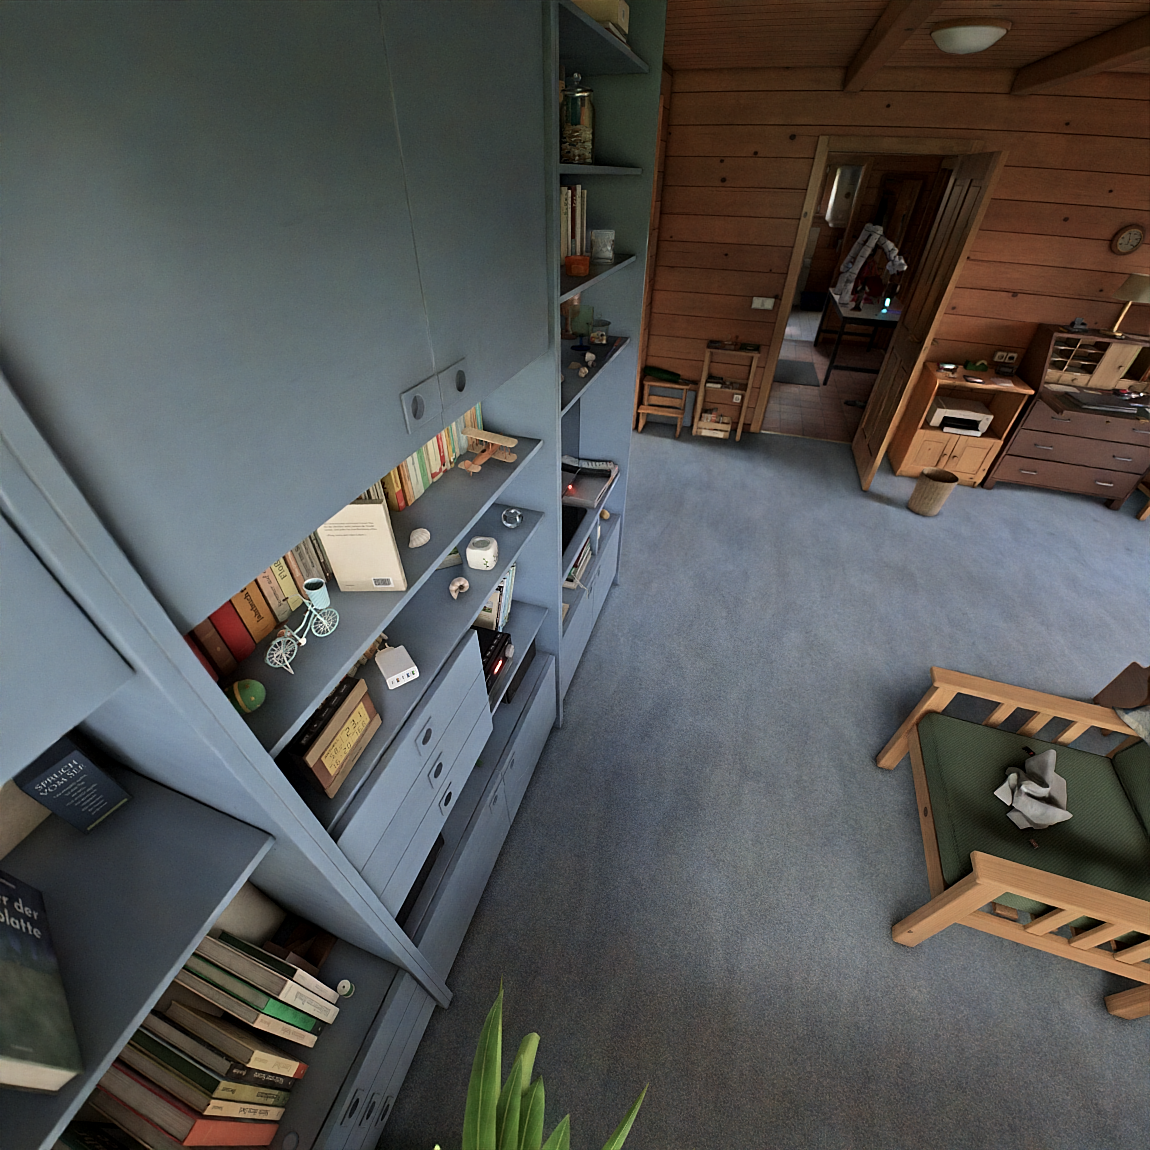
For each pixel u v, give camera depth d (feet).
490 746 4.968
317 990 3.137
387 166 1.769
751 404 14.188
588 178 5.549
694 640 8.202
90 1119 2.485
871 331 21.596
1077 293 10.392
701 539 10.417
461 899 4.429
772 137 10.523
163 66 1.051
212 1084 2.396
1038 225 9.954
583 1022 4.479
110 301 1.073
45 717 1.119
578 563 6.781
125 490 1.191
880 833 5.779
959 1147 3.780
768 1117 3.970
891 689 7.409
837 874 5.442
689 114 10.725
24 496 0.967
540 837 5.783
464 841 4.263
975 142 9.499
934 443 11.795
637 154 5.272
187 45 1.083
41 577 1.061
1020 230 10.101
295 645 2.276
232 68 1.190
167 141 1.099
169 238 1.156
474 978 4.737
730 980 4.716
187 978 2.743
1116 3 5.250
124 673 1.277
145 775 2.216
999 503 11.603
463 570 3.968
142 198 1.082
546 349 3.628
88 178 0.980
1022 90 8.489
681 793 6.192
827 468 12.905
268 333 1.473
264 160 1.332
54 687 1.126
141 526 1.246
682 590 9.168
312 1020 3.123
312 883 2.495
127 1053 2.459
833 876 5.427
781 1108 4.010
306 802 2.510
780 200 11.159
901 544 10.293
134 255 1.095
